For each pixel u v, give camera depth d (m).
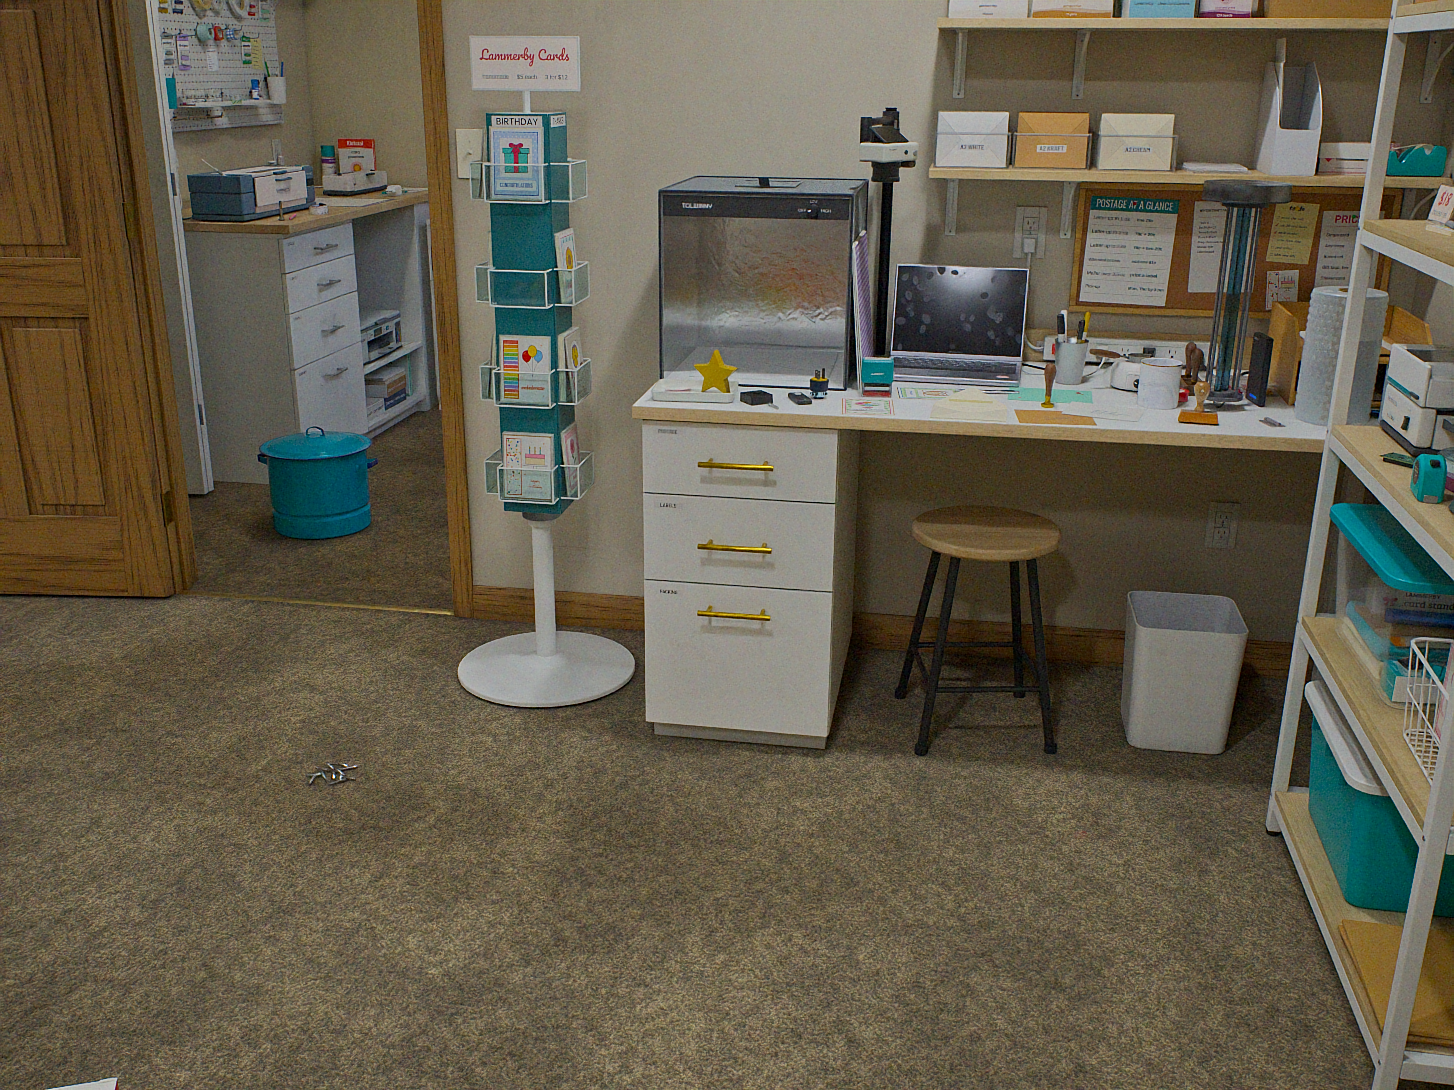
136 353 3.599
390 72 5.873
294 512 4.291
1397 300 3.075
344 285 5.069
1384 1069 1.942
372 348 5.426
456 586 3.694
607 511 3.565
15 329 3.590
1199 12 2.831
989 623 3.477
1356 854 2.252
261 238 4.599
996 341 3.141
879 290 3.205
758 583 2.870
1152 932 2.387
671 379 2.908
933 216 3.189
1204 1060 2.079
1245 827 2.720
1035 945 2.349
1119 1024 2.156
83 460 3.700
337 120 5.979
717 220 3.233
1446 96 2.929
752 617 2.849
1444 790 1.797
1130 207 3.099
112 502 3.744
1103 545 3.369
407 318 5.816
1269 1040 2.123
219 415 4.836
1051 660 3.474
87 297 3.552
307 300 4.790
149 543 3.768
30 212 3.489
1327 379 2.678
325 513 4.295
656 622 2.939
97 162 3.440
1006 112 2.980
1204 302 3.137
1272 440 2.581
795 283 3.249
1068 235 3.146
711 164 3.238
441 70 3.262
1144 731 3.011
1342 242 3.046
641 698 3.255
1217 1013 2.183
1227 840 2.674
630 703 3.229
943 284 3.156
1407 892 2.254
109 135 3.431
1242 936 2.378
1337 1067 2.067
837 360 3.188
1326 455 2.442
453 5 3.223
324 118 5.986
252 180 4.637
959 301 3.152
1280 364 2.918
